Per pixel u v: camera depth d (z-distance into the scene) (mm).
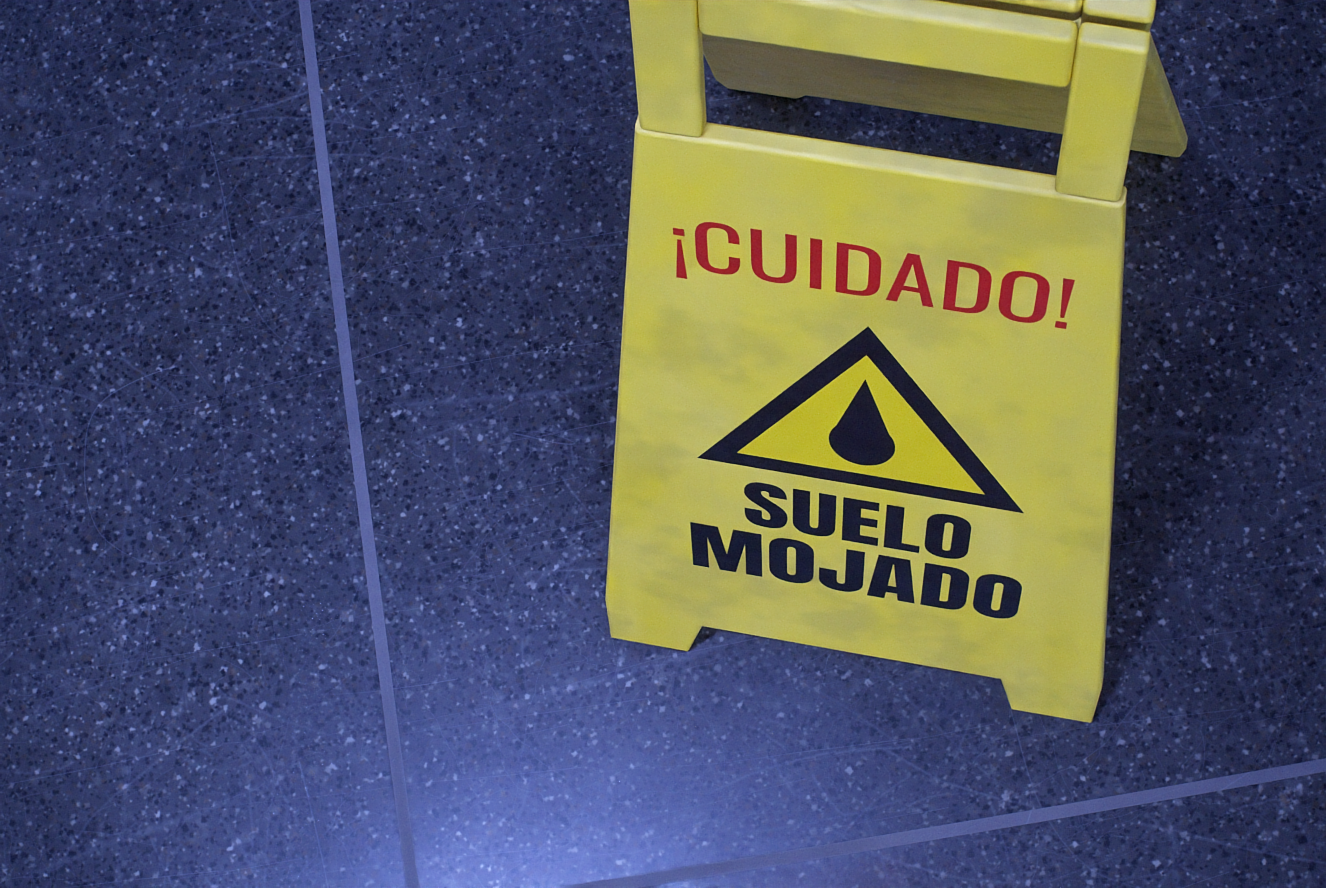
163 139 1579
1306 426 1449
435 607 1481
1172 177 1496
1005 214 998
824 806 1426
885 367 1122
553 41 1564
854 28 916
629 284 1110
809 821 1425
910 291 1063
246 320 1541
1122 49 891
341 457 1511
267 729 1474
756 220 1043
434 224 1542
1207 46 1515
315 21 1587
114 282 1558
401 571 1489
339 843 1452
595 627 1467
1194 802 1402
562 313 1518
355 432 1514
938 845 1413
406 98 1566
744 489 1257
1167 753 1411
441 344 1522
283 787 1464
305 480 1510
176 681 1488
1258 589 1428
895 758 1428
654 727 1449
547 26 1567
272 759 1469
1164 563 1439
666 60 959
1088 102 922
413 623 1480
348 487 1506
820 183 1008
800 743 1437
